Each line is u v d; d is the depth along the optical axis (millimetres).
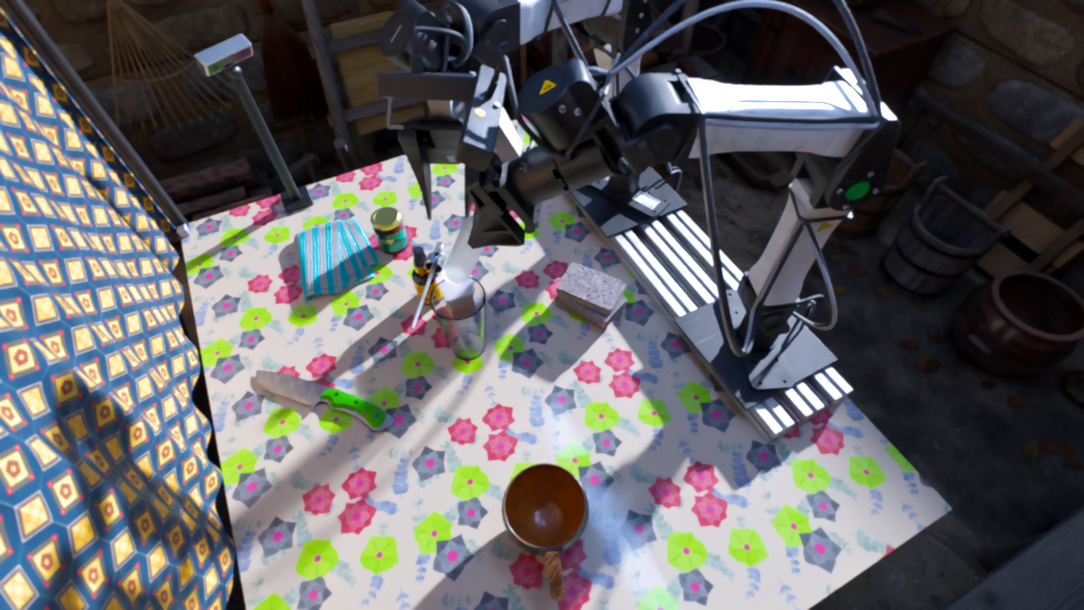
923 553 1592
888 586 1541
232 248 1132
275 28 2001
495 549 786
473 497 830
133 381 723
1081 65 1823
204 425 879
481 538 795
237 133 2324
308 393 925
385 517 813
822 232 691
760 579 762
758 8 2929
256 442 883
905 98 2323
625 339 996
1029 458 1753
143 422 686
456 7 633
